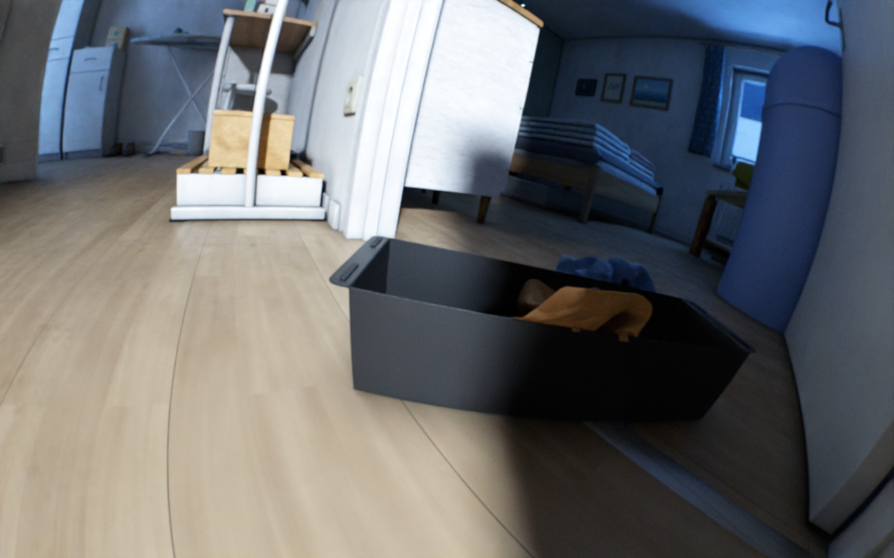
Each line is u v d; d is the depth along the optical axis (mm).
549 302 182
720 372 241
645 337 380
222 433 168
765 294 690
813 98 468
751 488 168
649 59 2850
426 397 249
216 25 1656
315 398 231
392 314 218
